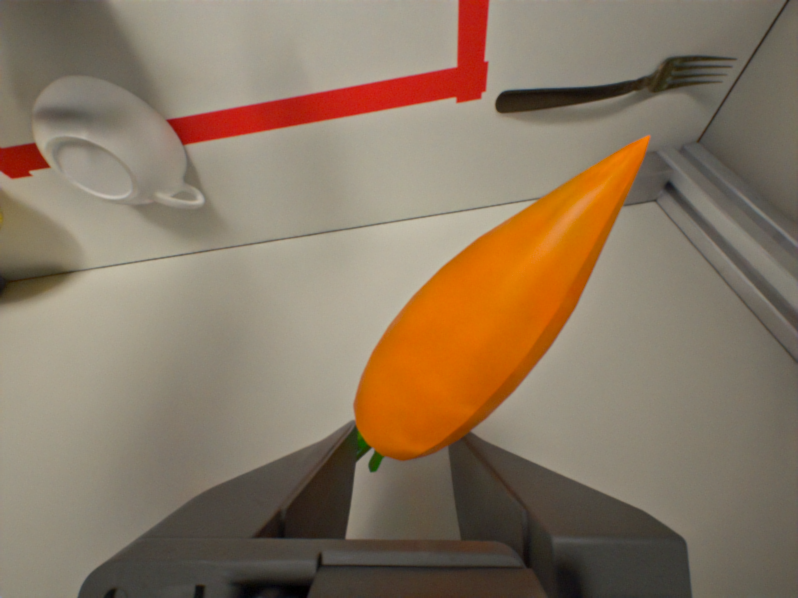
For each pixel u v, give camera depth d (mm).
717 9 248
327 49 249
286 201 354
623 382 247
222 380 295
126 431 279
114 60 246
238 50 246
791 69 251
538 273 71
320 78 264
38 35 232
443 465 231
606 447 224
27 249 381
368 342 297
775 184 271
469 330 76
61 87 240
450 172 340
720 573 182
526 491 64
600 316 281
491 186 358
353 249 370
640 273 300
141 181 272
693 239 309
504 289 72
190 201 314
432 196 363
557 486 66
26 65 245
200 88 264
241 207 356
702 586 180
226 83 262
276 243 394
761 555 184
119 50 241
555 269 70
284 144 304
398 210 375
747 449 213
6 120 273
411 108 287
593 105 297
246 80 261
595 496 62
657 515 200
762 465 207
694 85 290
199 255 400
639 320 274
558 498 61
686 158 333
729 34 262
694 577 182
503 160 334
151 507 242
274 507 58
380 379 95
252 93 269
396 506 221
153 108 273
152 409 288
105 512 244
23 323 373
